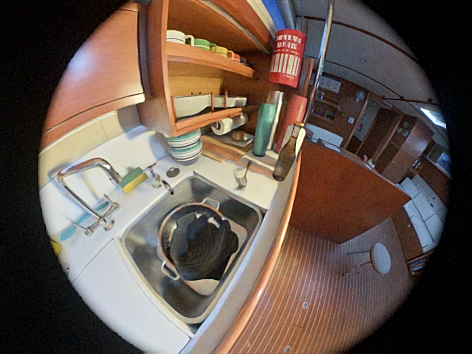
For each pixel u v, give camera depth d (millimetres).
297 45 242
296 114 408
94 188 190
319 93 1635
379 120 1566
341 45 461
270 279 708
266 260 194
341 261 761
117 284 83
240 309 119
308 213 908
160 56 109
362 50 356
